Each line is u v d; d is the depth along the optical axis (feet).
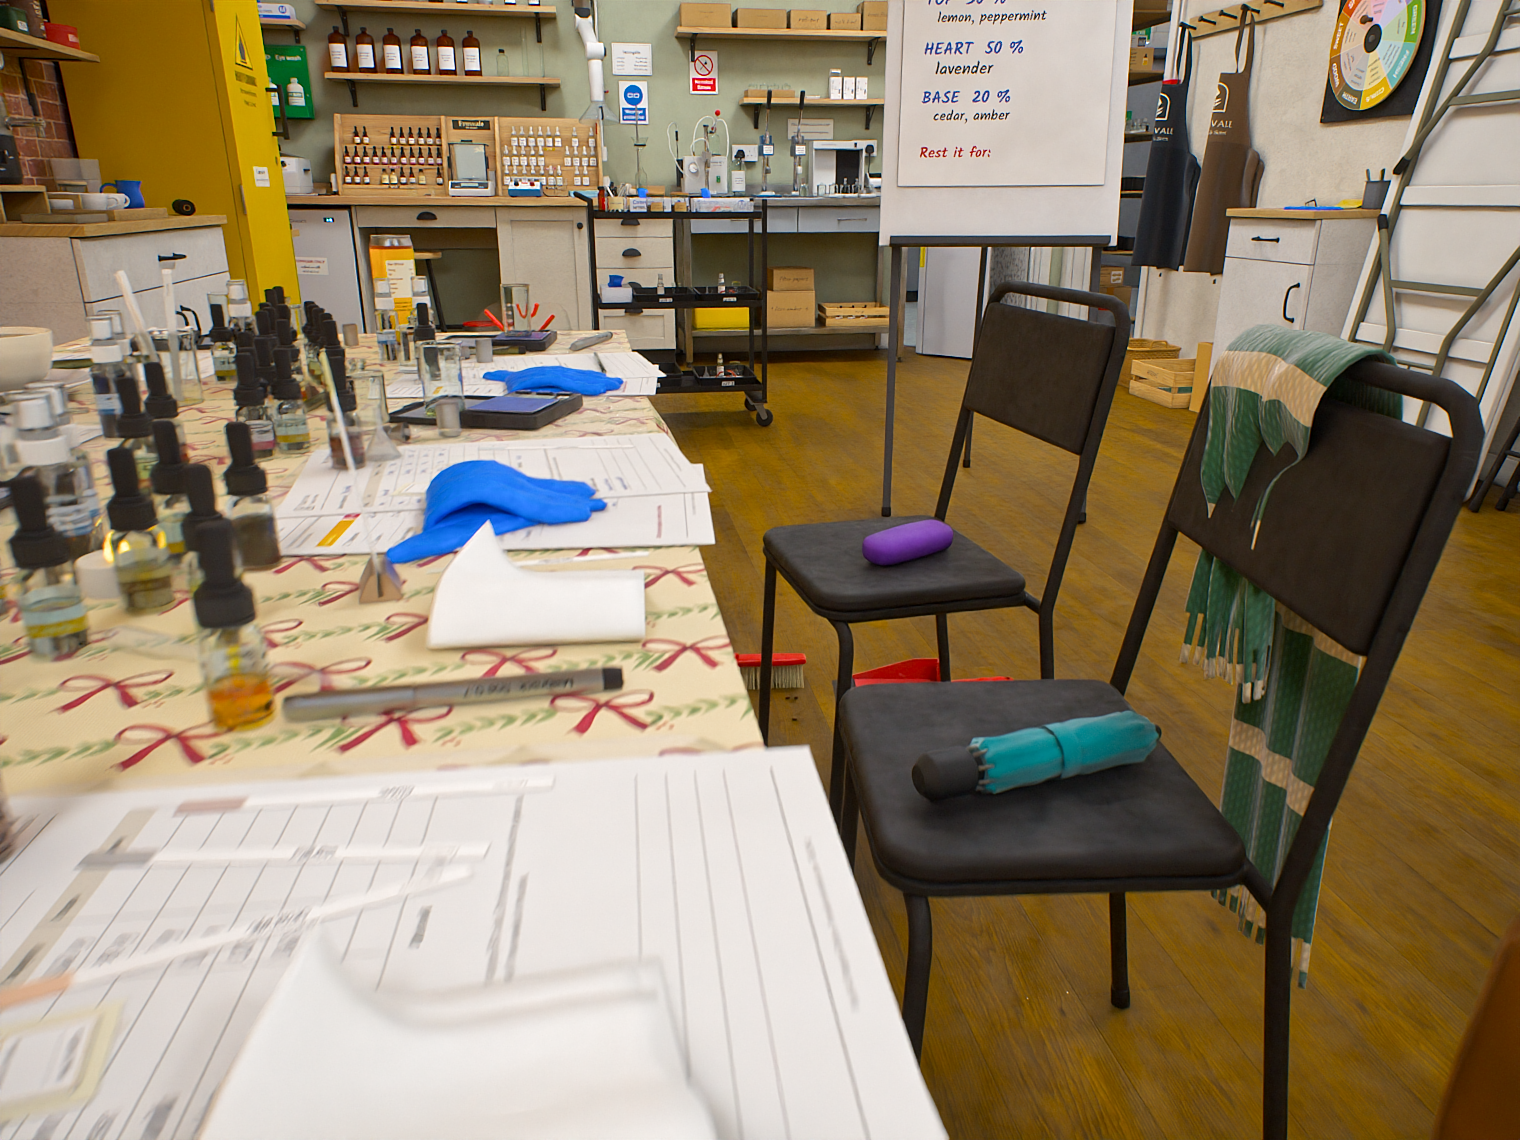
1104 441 14.359
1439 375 11.773
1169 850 2.912
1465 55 11.961
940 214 10.586
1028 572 9.470
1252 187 16.297
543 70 20.109
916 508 11.366
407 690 1.533
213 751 1.440
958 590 4.838
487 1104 0.840
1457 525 10.774
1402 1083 4.112
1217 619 3.488
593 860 1.189
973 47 10.359
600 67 18.864
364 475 2.777
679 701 1.576
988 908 5.058
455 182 18.850
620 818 1.268
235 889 1.145
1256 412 3.228
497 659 1.717
